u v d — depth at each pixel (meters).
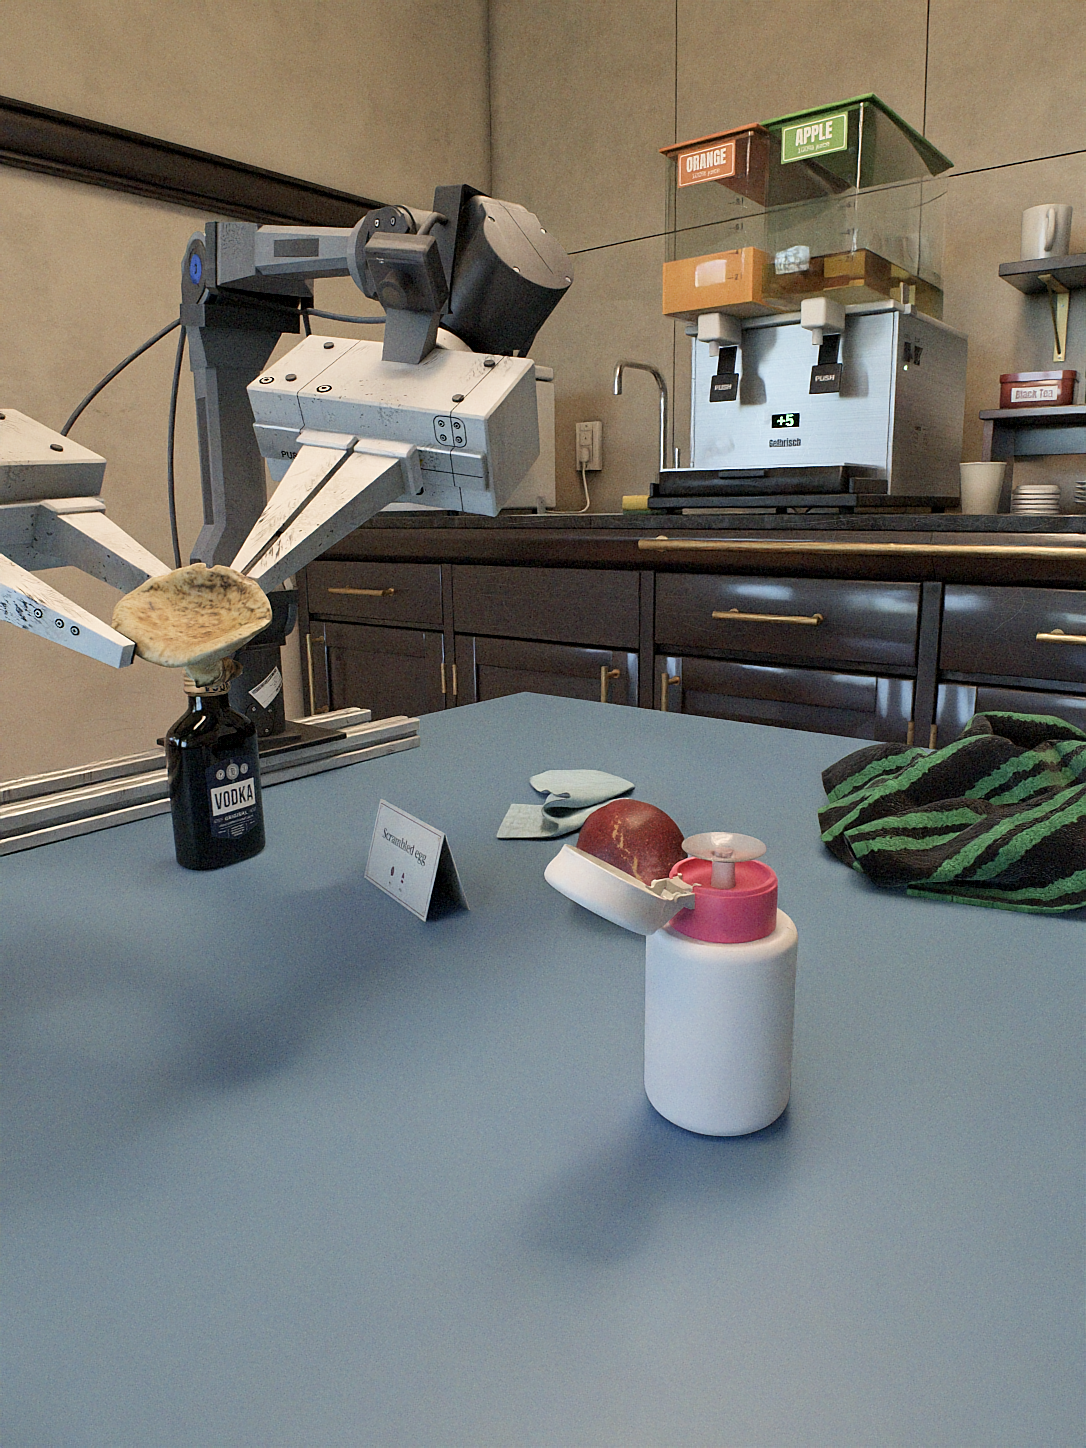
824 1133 0.380
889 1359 0.275
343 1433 0.255
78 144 1.705
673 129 2.195
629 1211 0.339
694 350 1.652
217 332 0.805
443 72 2.372
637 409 2.387
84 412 1.807
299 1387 0.269
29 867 0.681
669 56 2.169
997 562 1.261
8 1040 0.453
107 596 1.889
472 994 0.497
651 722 1.126
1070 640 1.189
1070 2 1.667
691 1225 0.332
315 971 0.523
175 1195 0.348
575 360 2.477
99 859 0.696
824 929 0.568
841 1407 0.260
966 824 0.633
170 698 2.022
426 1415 0.260
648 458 2.392
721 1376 0.271
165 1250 0.321
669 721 1.131
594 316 2.418
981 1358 0.274
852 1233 0.326
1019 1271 0.306
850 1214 0.335
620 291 2.359
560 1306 0.298
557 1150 0.373
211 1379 0.271
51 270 1.724
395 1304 0.299
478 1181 0.356
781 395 1.569
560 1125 0.389
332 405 0.496
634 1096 0.408
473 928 0.576
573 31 2.312
